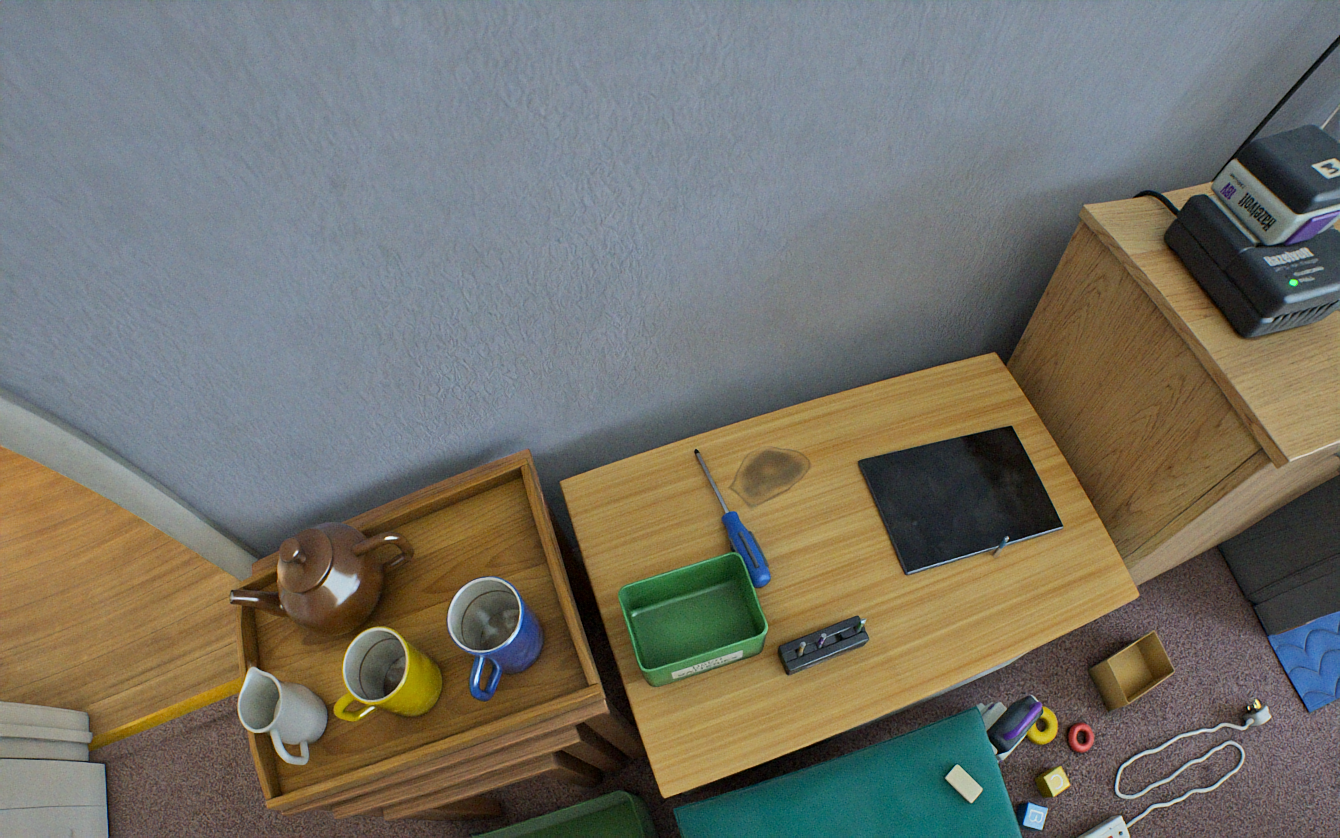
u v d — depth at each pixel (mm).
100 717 1238
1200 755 1115
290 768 687
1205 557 1262
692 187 570
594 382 802
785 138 540
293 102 359
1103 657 1200
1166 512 707
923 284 816
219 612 1316
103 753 1207
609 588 788
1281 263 506
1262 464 537
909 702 729
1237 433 554
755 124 516
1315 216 488
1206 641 1196
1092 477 837
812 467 833
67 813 1067
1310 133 499
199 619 1313
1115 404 733
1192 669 1178
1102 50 518
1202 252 556
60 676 1279
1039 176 658
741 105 491
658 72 438
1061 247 803
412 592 755
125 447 552
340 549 665
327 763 688
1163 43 533
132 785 1179
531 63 397
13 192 353
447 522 785
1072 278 711
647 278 669
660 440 975
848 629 733
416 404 713
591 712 709
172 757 1200
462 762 708
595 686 685
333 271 501
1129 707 1162
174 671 1271
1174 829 1070
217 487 674
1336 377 530
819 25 431
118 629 1316
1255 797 1075
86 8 303
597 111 458
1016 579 771
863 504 812
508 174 487
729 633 761
